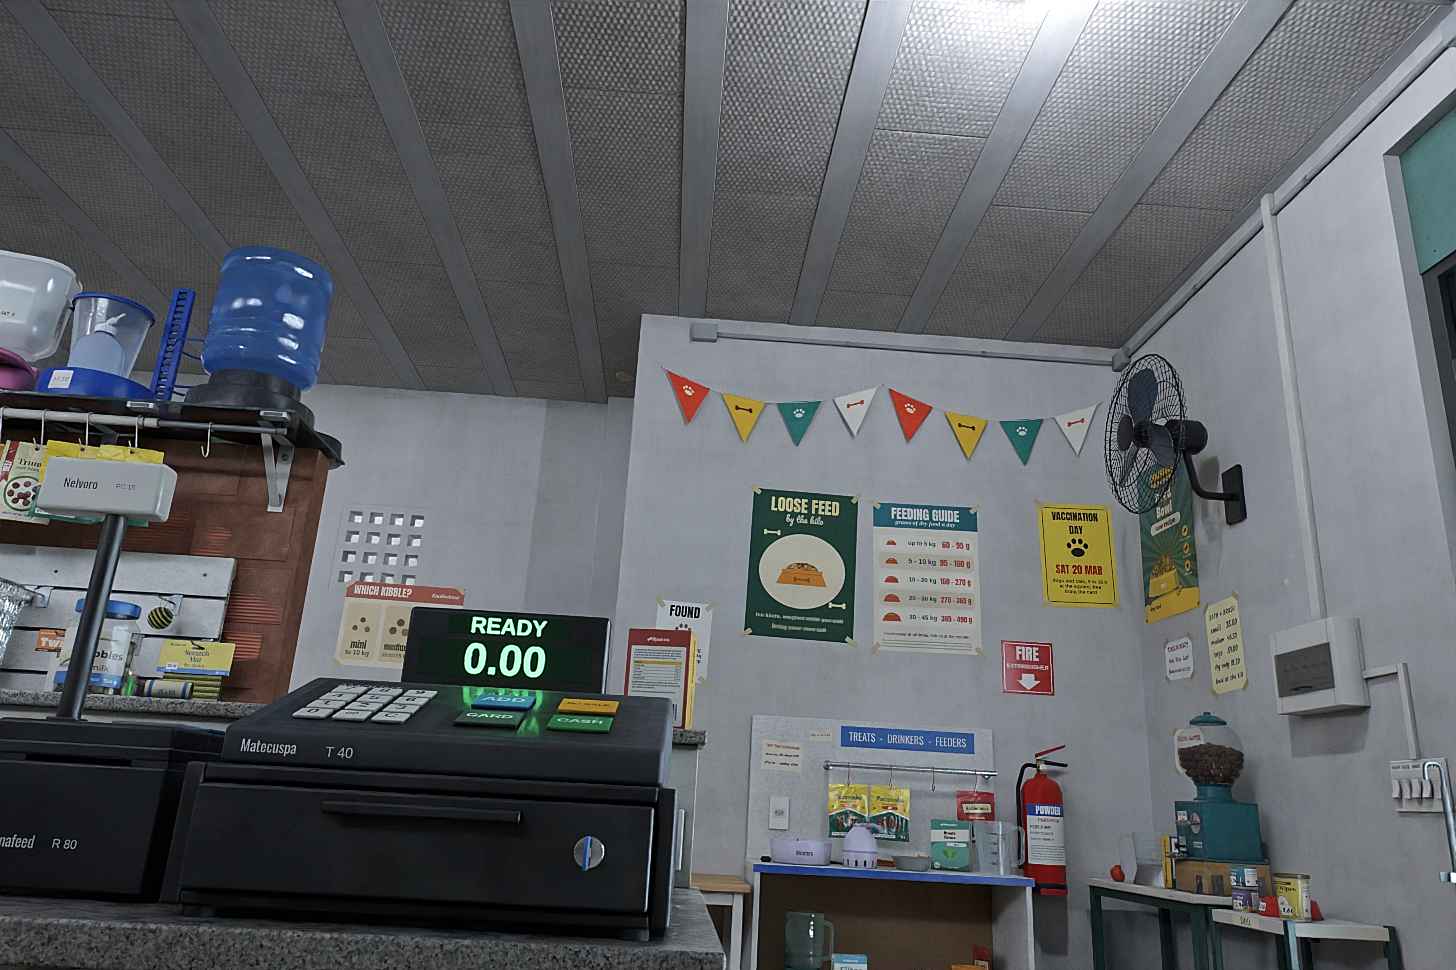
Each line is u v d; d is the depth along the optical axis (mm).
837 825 3613
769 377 4258
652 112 3063
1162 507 3887
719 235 3696
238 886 716
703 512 4065
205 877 717
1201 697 3509
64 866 787
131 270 4185
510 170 3384
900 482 4148
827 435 4193
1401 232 2685
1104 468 4215
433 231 3769
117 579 2477
